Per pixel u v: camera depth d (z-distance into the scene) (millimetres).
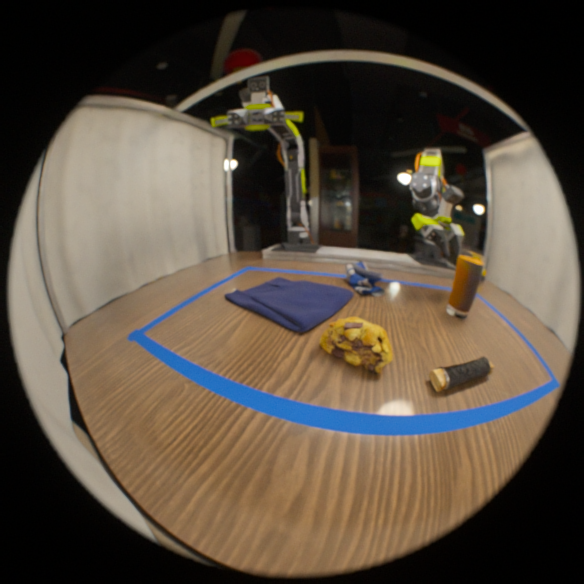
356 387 165
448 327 244
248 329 272
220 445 103
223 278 516
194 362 196
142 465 56
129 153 277
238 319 300
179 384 159
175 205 558
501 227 379
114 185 277
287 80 1030
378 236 6234
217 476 74
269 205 8813
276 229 5397
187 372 178
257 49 447
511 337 162
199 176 634
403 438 99
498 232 409
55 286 150
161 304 348
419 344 217
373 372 178
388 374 176
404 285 448
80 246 224
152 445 80
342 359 208
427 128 1713
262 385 173
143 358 184
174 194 537
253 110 219
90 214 235
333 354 215
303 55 163
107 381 124
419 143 2437
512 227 301
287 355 219
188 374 175
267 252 729
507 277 376
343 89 1347
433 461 65
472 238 1422
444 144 1976
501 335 180
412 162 3008
